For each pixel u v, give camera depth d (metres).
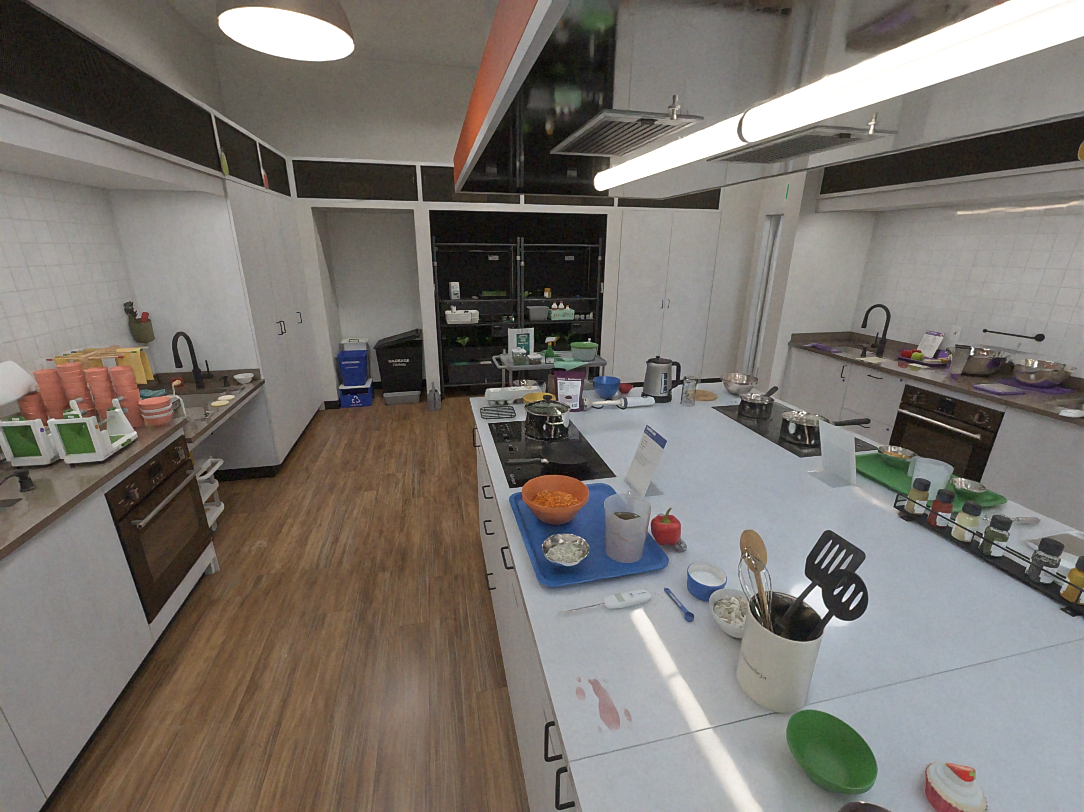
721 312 5.837
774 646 0.781
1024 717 0.813
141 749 1.665
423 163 4.577
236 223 3.080
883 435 3.458
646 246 5.349
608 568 1.175
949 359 3.263
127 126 2.017
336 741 1.697
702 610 1.048
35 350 2.257
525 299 5.345
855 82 1.027
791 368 4.310
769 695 0.811
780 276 4.167
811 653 0.774
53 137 1.622
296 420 4.086
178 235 2.990
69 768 1.583
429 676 1.957
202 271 3.083
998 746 0.765
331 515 3.117
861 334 4.277
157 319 3.113
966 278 3.427
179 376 3.235
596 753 0.750
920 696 0.850
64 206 2.499
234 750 1.664
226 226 3.033
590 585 1.122
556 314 5.546
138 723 1.755
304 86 4.731
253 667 1.992
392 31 4.179
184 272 3.062
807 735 0.762
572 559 1.159
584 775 0.718
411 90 4.946
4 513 1.474
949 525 1.379
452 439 4.360
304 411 4.347
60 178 2.410
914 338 3.827
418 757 1.646
